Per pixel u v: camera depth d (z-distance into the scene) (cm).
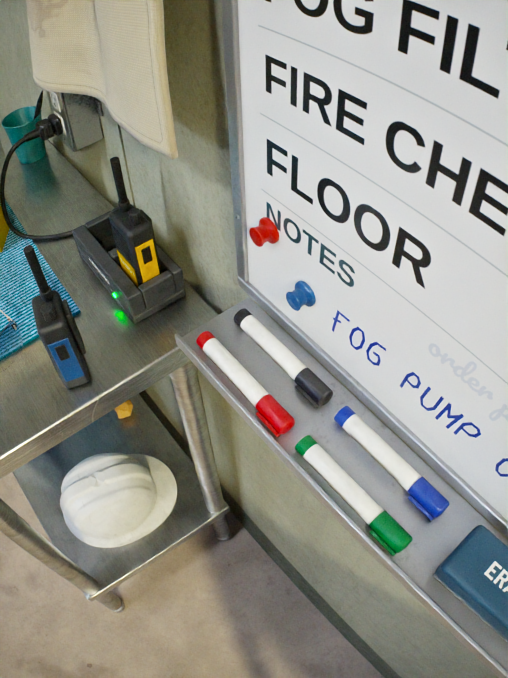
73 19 49.7
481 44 22.4
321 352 51.6
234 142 44.7
